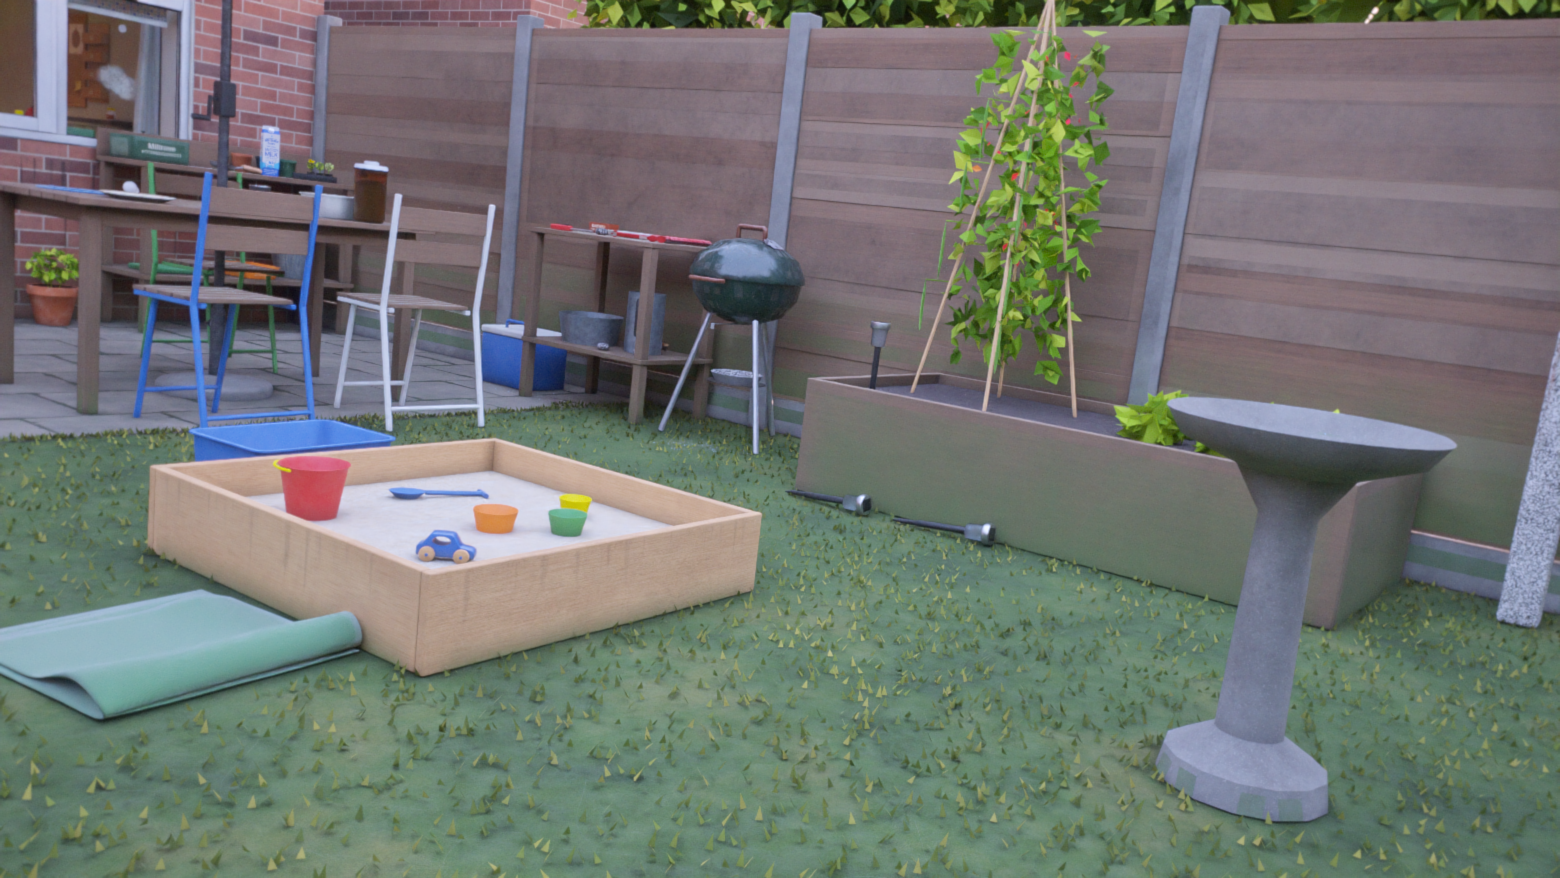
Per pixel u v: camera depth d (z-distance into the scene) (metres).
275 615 2.575
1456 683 3.077
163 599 2.603
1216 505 3.557
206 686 2.166
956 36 4.974
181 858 1.662
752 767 2.125
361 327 7.432
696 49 5.767
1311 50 4.204
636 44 5.984
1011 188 4.512
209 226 4.027
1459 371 4.006
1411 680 3.057
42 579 2.665
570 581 2.610
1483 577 4.010
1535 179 3.854
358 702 2.211
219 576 2.744
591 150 6.206
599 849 1.798
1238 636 2.238
